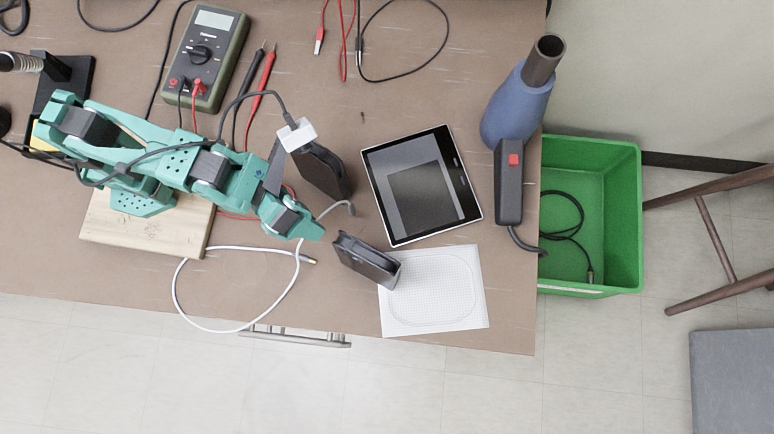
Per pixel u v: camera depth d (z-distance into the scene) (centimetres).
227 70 76.7
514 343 67.7
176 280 70.6
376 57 79.5
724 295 132.4
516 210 68.6
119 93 78.5
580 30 106.9
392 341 155.2
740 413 125.9
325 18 81.6
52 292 70.4
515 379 151.8
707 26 101.1
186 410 150.8
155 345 155.9
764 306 156.3
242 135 76.3
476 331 68.2
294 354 154.6
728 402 130.6
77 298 70.2
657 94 127.4
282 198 53.2
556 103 137.6
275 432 148.8
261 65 79.5
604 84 125.8
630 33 105.9
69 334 157.2
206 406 151.0
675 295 157.6
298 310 69.3
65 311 159.1
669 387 150.5
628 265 140.3
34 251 72.0
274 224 51.5
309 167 65.0
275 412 150.3
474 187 73.6
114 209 70.5
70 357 155.4
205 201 71.8
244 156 49.5
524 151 75.0
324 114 77.1
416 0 82.2
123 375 153.7
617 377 151.5
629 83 124.1
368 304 69.4
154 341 156.3
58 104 47.3
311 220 55.9
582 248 157.3
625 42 109.0
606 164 158.0
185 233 70.6
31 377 154.0
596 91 129.4
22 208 73.8
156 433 149.2
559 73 123.4
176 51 76.6
